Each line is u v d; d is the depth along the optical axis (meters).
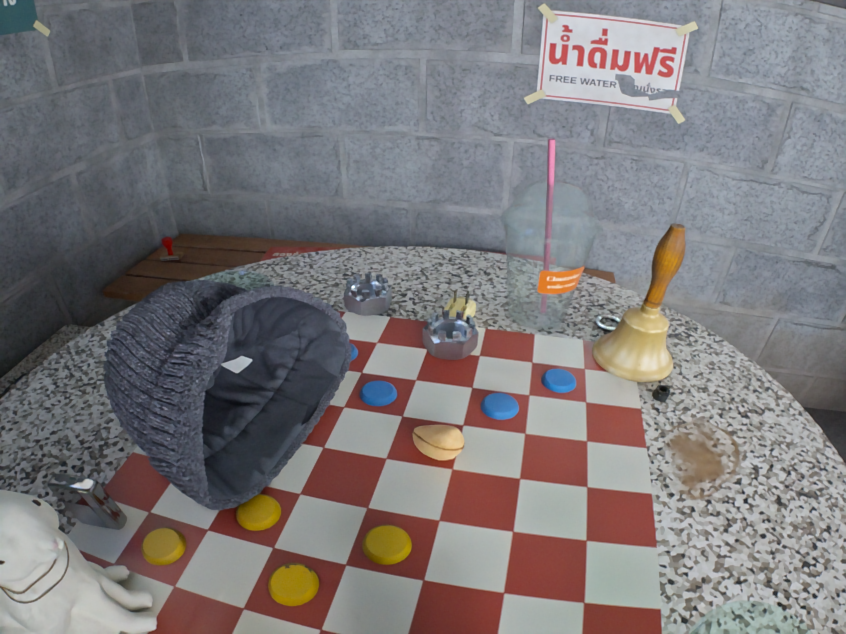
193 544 0.309
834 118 0.859
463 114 1.071
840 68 0.789
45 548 0.170
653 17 0.841
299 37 1.017
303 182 1.266
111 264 1.199
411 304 0.566
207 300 0.411
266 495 0.343
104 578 0.235
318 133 1.170
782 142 0.930
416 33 0.969
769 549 0.297
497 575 0.296
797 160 0.945
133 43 1.065
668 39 0.861
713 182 1.035
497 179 1.159
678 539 0.312
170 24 1.033
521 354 0.490
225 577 0.290
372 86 1.068
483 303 0.569
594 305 0.568
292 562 0.302
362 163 1.200
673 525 0.322
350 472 0.368
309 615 0.271
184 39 1.058
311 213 1.322
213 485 0.326
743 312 1.228
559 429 0.405
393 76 1.044
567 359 0.483
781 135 0.923
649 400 0.433
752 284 1.169
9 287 0.898
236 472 0.346
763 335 1.253
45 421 0.398
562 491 0.352
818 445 0.376
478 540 0.319
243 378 0.442
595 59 0.927
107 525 0.309
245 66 1.083
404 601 0.281
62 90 0.909
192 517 0.327
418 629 0.266
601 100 0.981
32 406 0.414
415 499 0.348
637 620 0.264
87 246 1.107
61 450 0.371
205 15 1.009
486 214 1.224
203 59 1.086
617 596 0.279
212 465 0.348
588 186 1.118
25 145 0.857
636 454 0.380
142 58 1.102
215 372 0.385
